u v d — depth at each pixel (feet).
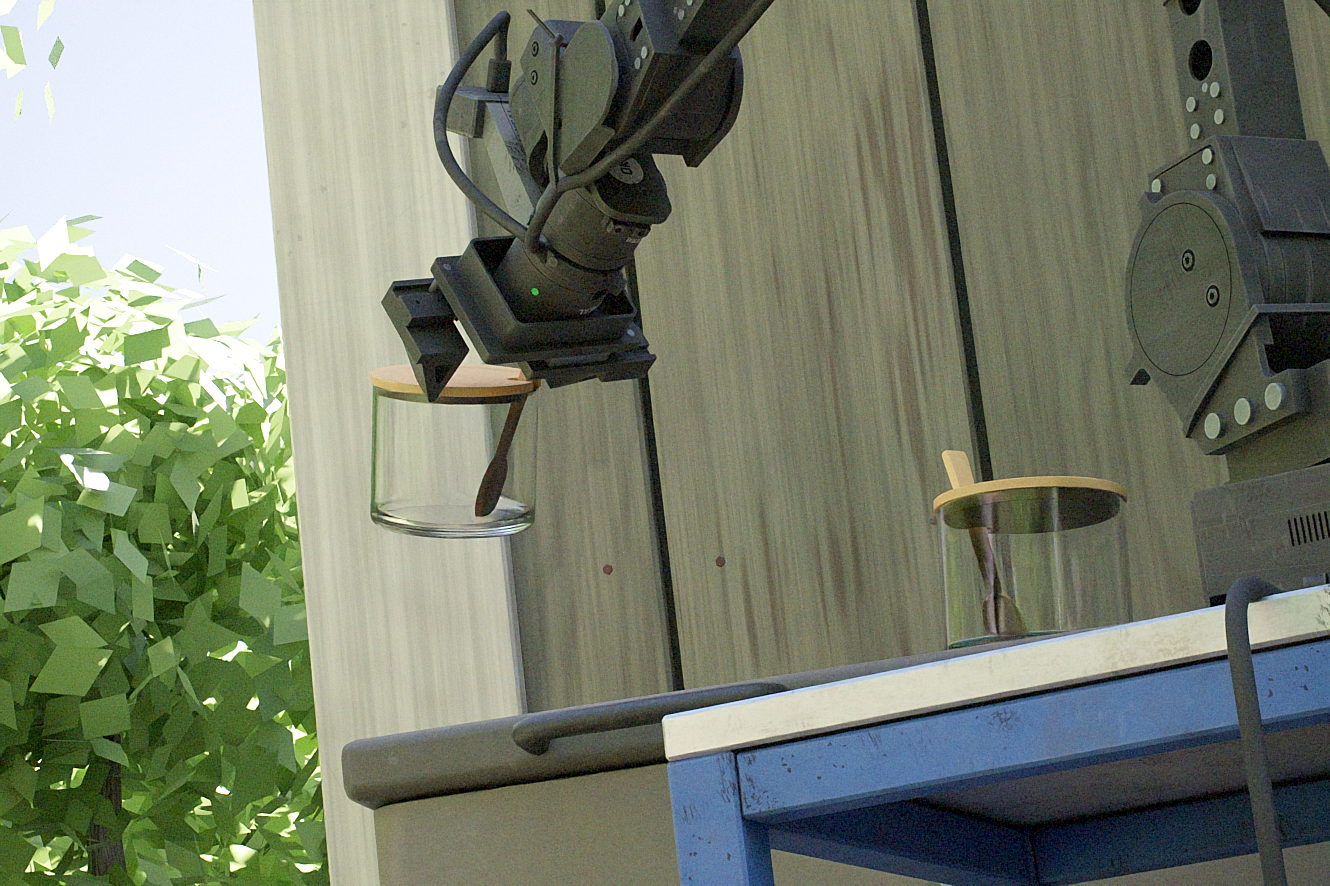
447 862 5.512
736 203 7.300
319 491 7.267
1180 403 4.405
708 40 5.826
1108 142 7.170
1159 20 7.207
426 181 7.376
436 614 7.157
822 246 7.241
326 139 7.443
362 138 7.428
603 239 6.108
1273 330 4.352
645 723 5.333
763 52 7.364
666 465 7.202
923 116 7.262
